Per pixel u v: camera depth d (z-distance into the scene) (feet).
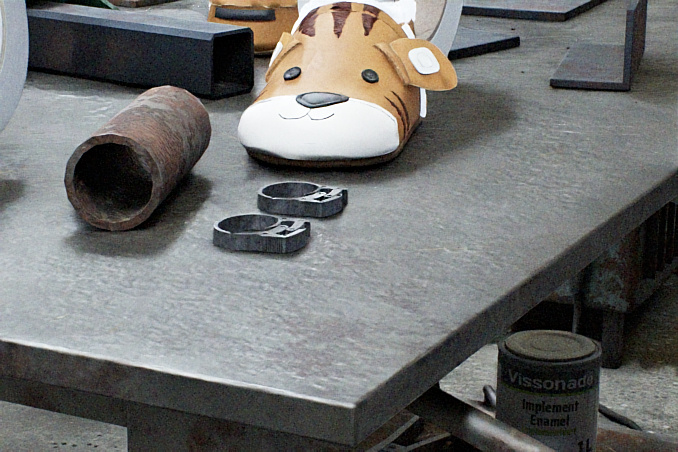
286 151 2.156
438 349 1.537
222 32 2.621
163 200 1.953
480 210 2.002
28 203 2.007
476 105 2.623
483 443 1.808
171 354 1.500
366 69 2.261
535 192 2.090
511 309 1.702
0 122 2.134
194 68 2.633
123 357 1.491
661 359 9.325
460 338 1.584
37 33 2.826
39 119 2.478
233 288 1.692
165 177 1.893
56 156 2.247
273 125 2.170
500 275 1.746
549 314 10.068
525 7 3.558
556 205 2.029
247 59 2.693
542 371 5.714
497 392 5.896
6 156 2.244
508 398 5.814
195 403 1.458
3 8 2.166
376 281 1.721
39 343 1.525
